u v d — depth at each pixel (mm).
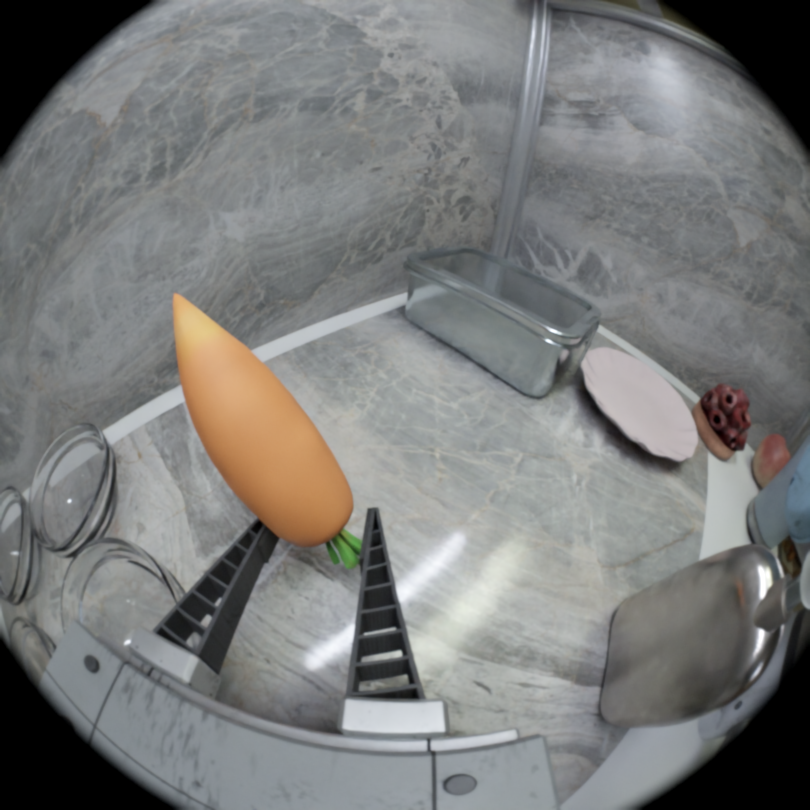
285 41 92
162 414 201
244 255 215
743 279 197
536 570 152
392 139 233
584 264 396
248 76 104
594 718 72
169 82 63
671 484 202
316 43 108
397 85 185
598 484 201
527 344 237
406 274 377
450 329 291
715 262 226
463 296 252
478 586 145
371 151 230
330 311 326
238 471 87
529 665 108
